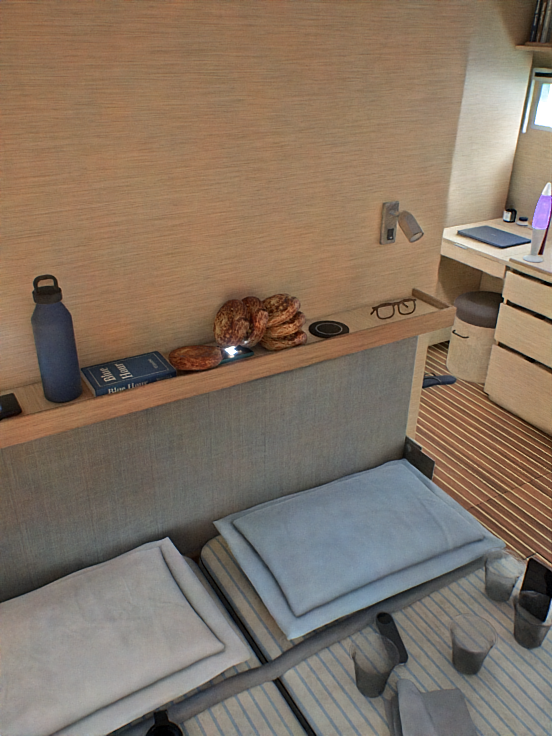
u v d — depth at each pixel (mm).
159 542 1567
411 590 1502
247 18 1252
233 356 1438
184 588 1431
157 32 1180
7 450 1333
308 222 1522
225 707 1246
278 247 1509
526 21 3168
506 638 1398
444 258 3567
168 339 1460
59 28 1098
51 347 1212
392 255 1703
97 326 1359
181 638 1271
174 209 1338
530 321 2985
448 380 3528
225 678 1301
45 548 1483
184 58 1223
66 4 1089
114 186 1255
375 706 1254
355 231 1606
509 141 3448
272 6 1267
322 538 1483
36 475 1392
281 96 1355
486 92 3226
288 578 1421
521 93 3348
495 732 1215
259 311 1422
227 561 1585
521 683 1307
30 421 1194
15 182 1163
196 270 1423
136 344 1424
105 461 1467
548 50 3047
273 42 1298
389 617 1417
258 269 1506
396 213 1602
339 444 1854
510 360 3142
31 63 1099
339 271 1633
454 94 1586
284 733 1208
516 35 3173
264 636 1400
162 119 1249
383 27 1410
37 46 1093
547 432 3114
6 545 1427
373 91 1464
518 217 3687
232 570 1560
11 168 1150
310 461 1821
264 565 1495
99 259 1301
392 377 1850
